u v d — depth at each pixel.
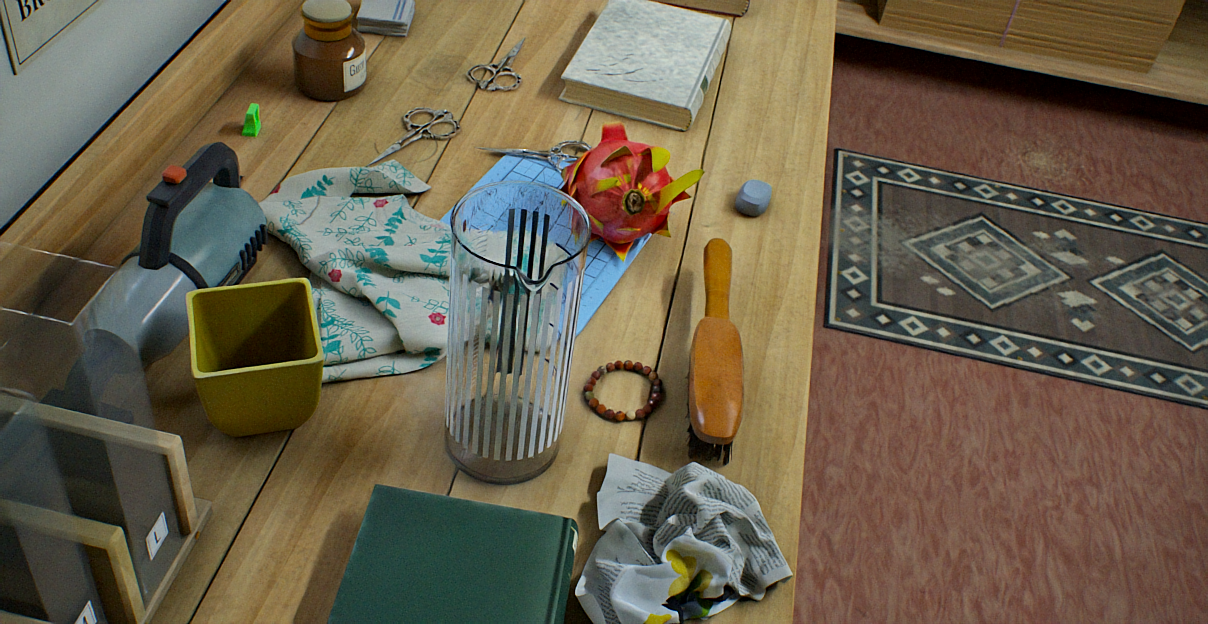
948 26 3.037
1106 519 2.056
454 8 1.343
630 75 1.215
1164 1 2.905
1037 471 2.125
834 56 3.247
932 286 2.499
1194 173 2.990
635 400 0.899
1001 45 3.046
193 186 0.852
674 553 0.744
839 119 2.992
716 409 0.840
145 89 1.021
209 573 0.739
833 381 2.245
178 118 1.066
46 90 0.913
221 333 0.833
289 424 0.822
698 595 0.751
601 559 0.772
